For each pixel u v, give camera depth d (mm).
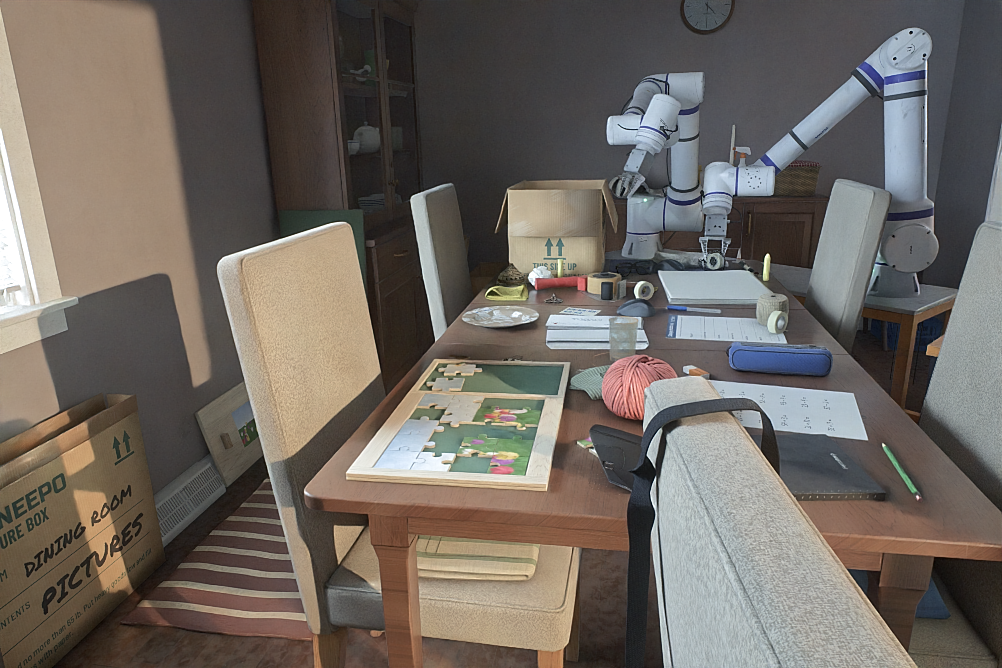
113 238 2114
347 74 2932
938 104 3932
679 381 525
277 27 2804
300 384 1247
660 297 2091
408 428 1190
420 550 1306
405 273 3395
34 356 1842
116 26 2103
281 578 2053
